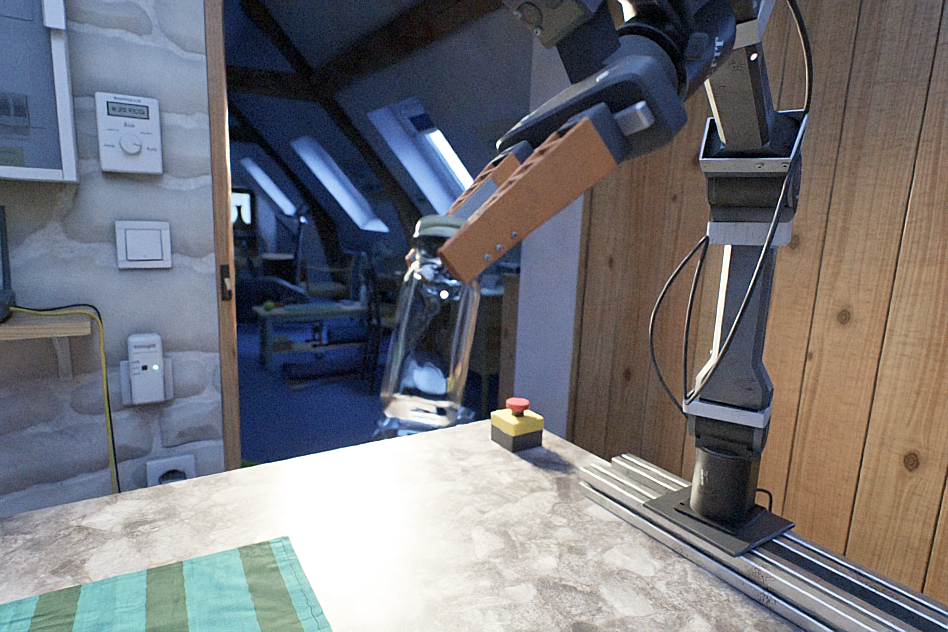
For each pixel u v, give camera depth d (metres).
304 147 5.467
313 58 3.616
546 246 1.810
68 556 0.629
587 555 0.670
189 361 1.056
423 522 0.728
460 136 3.071
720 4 0.298
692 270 1.273
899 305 0.947
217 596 0.573
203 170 1.012
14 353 0.913
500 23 2.203
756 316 0.619
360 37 3.016
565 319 1.754
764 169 0.530
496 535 0.705
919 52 0.900
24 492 0.954
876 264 0.971
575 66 0.296
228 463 1.126
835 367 1.037
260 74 3.590
